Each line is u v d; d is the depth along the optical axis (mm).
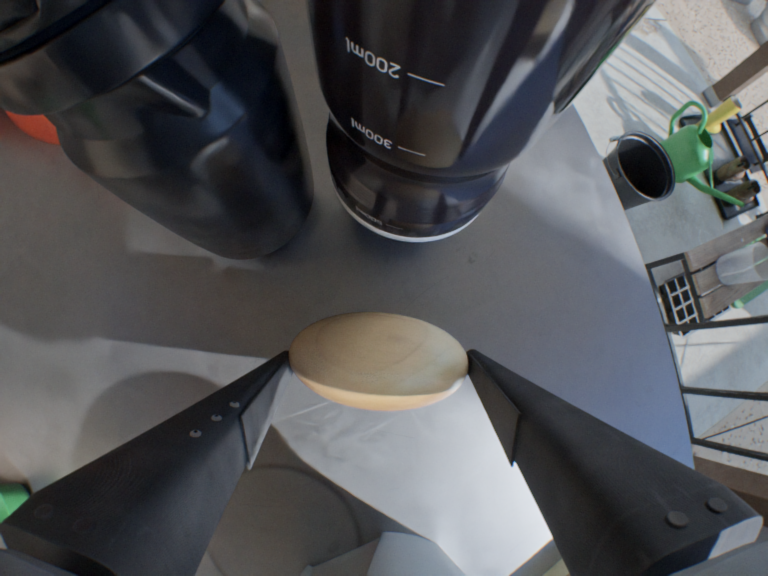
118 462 69
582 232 209
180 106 70
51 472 163
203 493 75
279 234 160
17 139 199
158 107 69
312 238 198
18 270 183
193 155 82
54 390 173
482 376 145
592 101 1265
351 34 58
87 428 171
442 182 108
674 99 1316
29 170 195
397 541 160
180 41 54
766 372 1119
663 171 1048
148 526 54
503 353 193
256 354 186
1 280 181
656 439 189
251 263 194
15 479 158
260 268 194
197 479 74
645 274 207
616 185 1054
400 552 146
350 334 150
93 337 180
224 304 189
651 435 189
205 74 72
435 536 174
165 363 181
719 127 1267
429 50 53
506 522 177
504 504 179
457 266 200
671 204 1211
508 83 57
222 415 101
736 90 1171
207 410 103
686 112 1309
